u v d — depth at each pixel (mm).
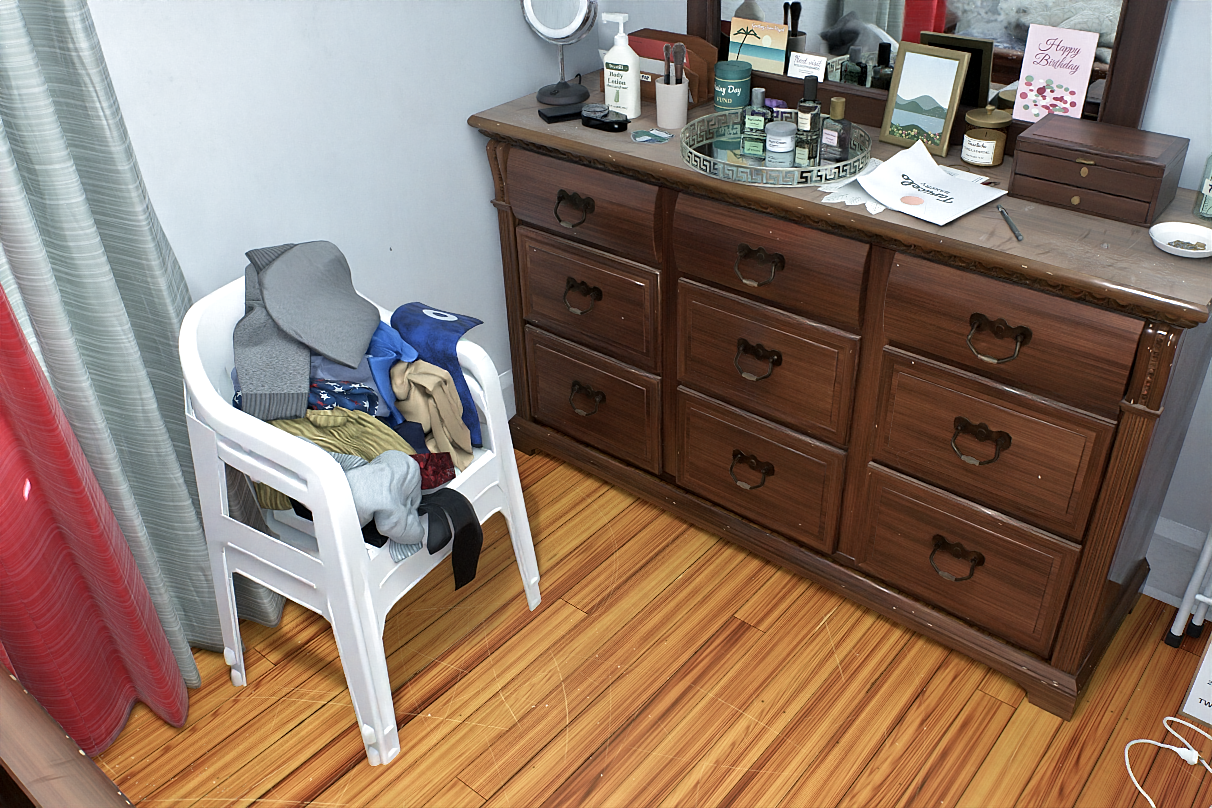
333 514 1717
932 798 1900
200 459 1869
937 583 2126
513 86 2494
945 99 2025
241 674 2166
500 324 2749
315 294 1931
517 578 2434
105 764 2018
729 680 2154
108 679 2003
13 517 1721
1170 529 2224
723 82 2291
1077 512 1844
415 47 2231
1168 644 2180
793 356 2112
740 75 2277
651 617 2314
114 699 2021
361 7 2092
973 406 1887
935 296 1824
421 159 2350
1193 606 2259
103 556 1795
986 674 2143
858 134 2117
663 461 2548
